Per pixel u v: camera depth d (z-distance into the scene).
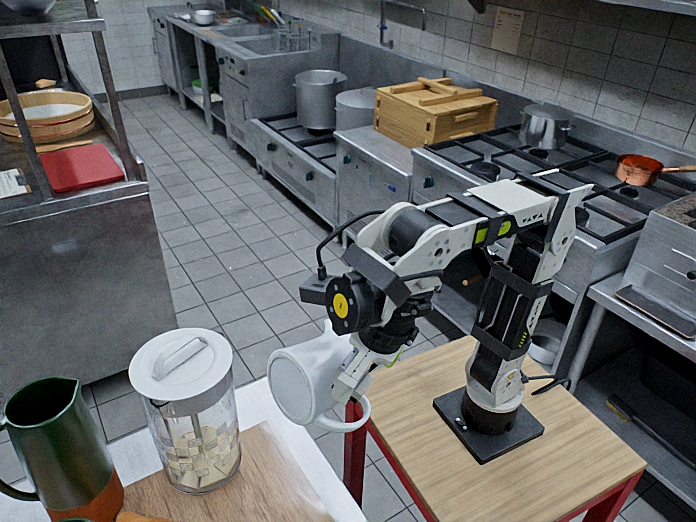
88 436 0.674
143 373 0.693
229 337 2.404
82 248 1.709
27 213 1.563
